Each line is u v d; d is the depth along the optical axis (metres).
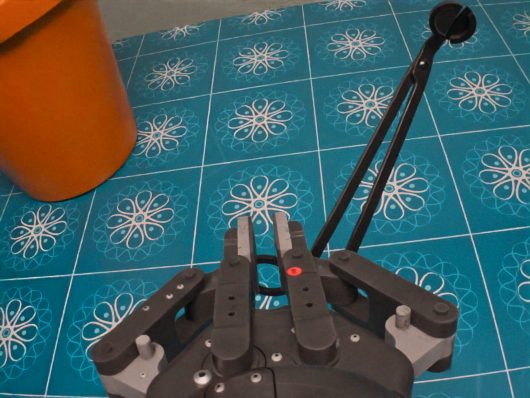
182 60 0.760
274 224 0.228
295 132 0.602
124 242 0.545
